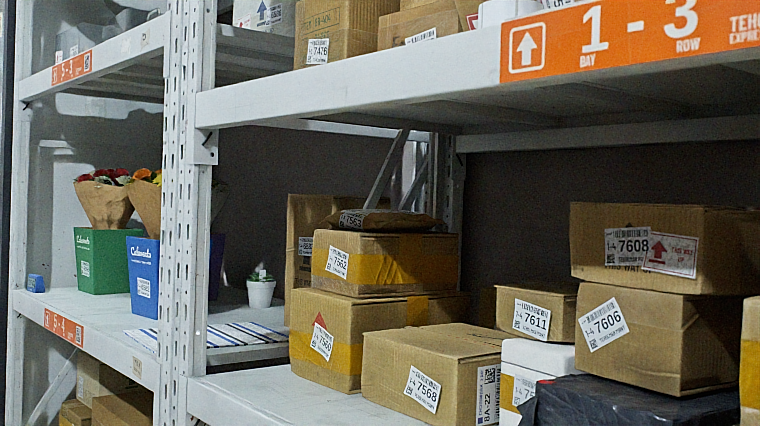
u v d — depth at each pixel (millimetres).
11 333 2119
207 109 1123
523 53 626
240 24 1616
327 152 1968
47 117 2247
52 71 1824
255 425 987
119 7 2373
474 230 1534
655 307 752
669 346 738
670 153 1191
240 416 1021
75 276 2312
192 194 1161
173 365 1205
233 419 1037
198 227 1168
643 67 548
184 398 1163
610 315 799
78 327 1615
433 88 721
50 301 1911
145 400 1957
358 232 1130
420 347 982
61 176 2277
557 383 789
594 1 571
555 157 1372
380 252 1128
